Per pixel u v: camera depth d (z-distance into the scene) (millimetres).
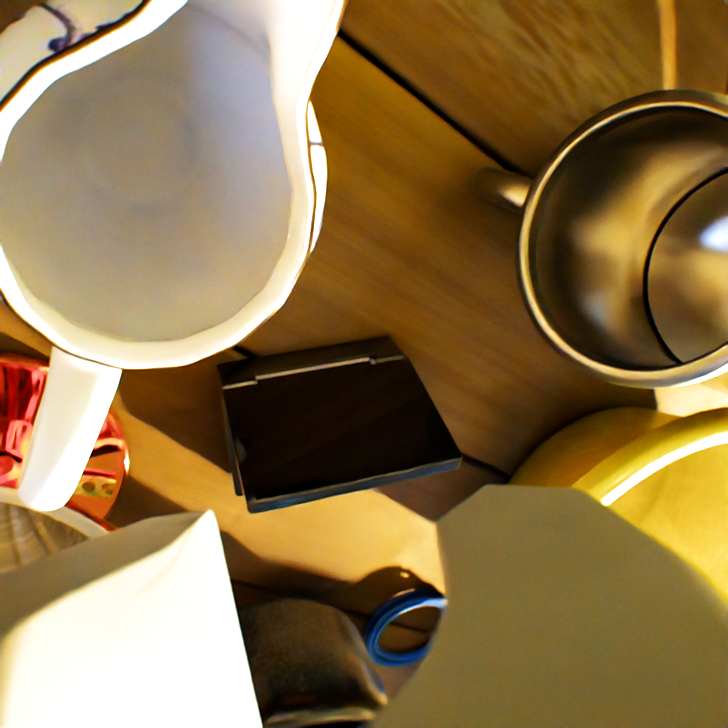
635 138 205
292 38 106
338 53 230
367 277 272
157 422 273
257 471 221
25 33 115
